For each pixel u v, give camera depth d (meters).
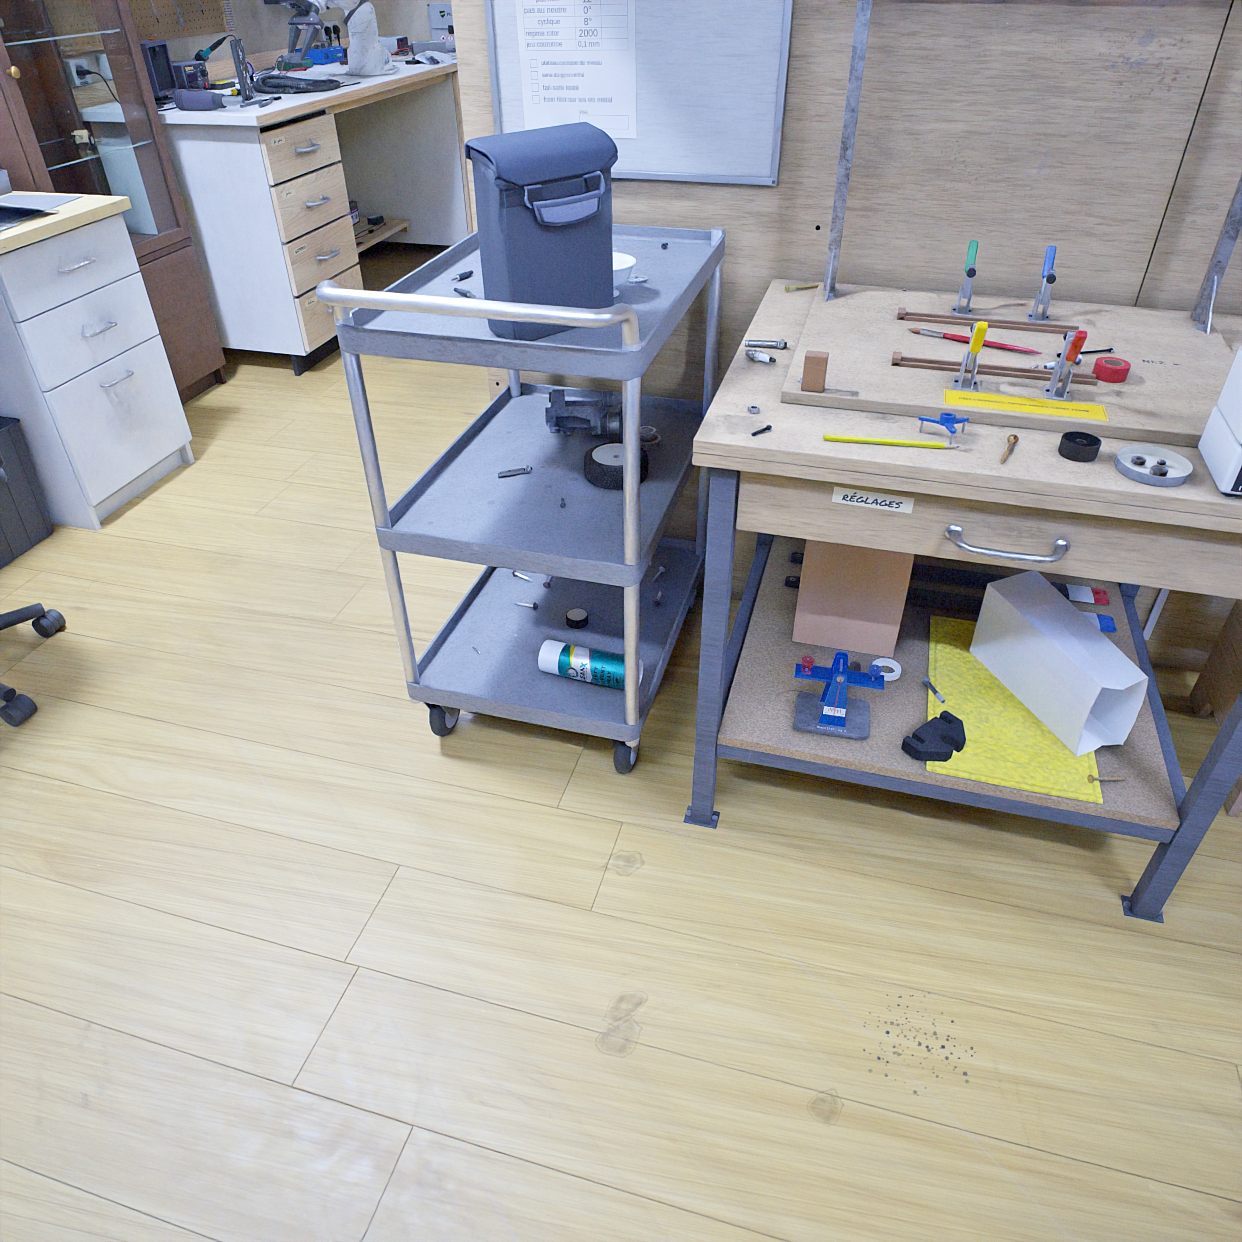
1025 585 1.526
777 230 1.638
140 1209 1.126
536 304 1.112
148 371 2.492
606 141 1.195
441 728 1.747
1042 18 1.355
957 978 1.366
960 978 1.366
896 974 1.373
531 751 1.760
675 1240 1.094
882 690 1.558
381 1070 1.265
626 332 1.147
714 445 1.141
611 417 1.671
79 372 2.273
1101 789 1.373
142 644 2.040
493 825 1.615
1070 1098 1.222
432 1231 1.105
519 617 1.852
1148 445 1.120
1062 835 1.580
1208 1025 1.300
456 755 1.753
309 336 3.183
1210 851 1.547
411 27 4.552
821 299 1.521
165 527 2.446
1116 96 1.385
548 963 1.395
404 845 1.581
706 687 1.415
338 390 3.173
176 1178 1.154
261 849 1.576
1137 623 1.729
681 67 1.519
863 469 1.104
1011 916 1.451
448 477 1.640
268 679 1.939
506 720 1.830
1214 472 1.032
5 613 1.982
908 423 1.176
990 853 1.551
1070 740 1.421
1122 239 1.494
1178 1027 1.299
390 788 1.687
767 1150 1.175
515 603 1.886
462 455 1.708
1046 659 1.428
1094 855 1.545
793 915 1.459
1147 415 1.148
